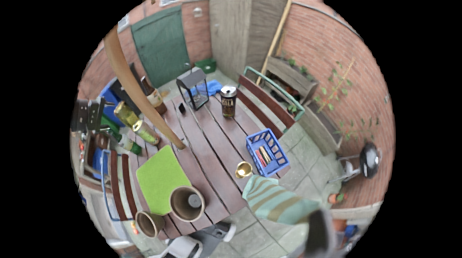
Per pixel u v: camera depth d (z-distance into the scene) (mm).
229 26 868
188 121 471
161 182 333
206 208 307
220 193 335
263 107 1488
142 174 336
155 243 516
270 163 386
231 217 838
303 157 1140
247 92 1637
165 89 1718
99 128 111
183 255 204
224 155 401
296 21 515
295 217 92
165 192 316
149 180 329
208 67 1785
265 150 399
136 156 373
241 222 812
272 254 565
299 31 637
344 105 747
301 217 82
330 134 979
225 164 385
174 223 268
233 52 1232
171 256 177
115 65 54
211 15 862
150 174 342
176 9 454
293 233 690
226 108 420
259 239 701
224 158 396
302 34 643
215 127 458
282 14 512
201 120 474
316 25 336
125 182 313
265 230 755
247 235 734
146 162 364
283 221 113
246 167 303
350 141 811
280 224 776
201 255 476
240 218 833
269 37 910
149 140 351
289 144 1221
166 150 398
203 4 573
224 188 344
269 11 477
